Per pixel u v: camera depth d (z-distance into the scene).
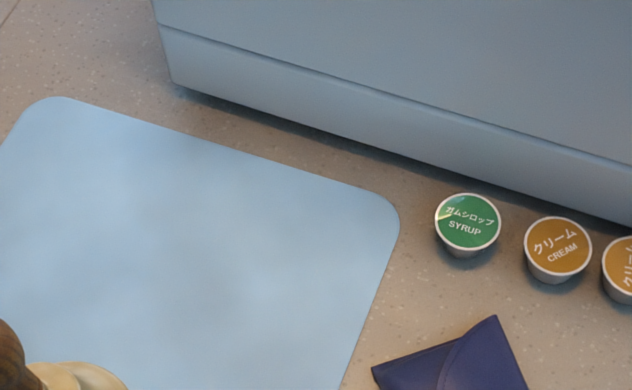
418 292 0.562
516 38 0.467
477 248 0.548
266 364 0.541
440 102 0.532
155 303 0.562
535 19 0.452
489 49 0.481
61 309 0.562
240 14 0.535
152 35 0.664
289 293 0.562
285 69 0.563
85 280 0.571
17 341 0.414
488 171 0.569
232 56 0.572
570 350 0.541
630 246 0.545
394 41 0.504
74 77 0.648
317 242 0.578
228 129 0.623
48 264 0.577
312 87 0.567
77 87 0.644
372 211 0.588
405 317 0.554
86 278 0.571
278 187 0.598
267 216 0.588
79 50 0.659
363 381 0.536
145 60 0.653
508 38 0.469
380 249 0.575
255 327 0.552
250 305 0.559
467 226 0.555
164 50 0.596
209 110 0.631
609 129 0.496
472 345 0.527
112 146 0.617
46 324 0.557
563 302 0.556
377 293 0.562
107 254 0.579
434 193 0.595
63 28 0.669
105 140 0.620
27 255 0.580
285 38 0.538
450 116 0.540
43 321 0.558
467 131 0.544
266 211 0.590
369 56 0.522
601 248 0.572
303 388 0.533
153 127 0.624
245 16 0.535
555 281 0.554
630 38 0.439
